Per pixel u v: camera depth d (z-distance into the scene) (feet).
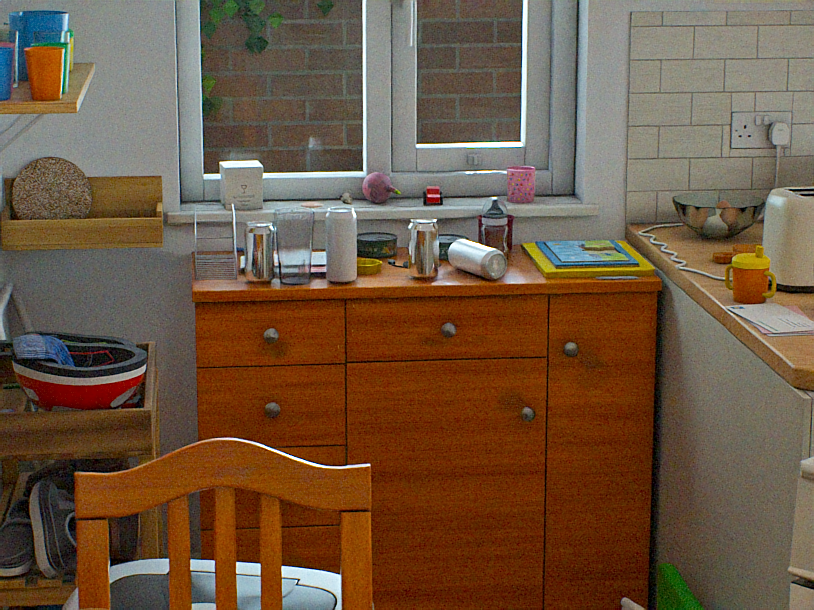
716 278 13.097
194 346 14.927
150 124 14.505
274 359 13.584
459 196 15.260
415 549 14.020
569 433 13.948
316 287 13.463
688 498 13.334
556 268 13.864
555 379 13.844
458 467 13.914
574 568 14.189
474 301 13.648
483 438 13.885
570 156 15.282
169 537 8.222
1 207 14.395
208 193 15.034
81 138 14.472
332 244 13.501
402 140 15.180
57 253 14.648
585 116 14.872
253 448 8.215
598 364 13.854
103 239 14.214
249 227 13.504
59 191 14.453
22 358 11.274
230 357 13.546
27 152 14.452
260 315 13.502
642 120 14.891
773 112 14.982
